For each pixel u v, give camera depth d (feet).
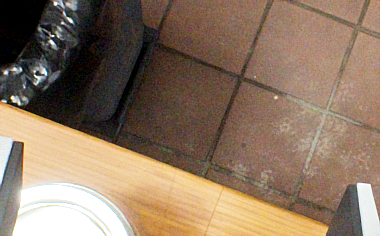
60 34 1.876
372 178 4.596
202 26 4.582
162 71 4.519
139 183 1.576
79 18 1.898
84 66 1.982
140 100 4.482
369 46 4.693
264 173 4.519
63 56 1.880
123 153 1.580
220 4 4.612
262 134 4.547
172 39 4.550
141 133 4.459
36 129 1.564
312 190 4.541
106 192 1.566
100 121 4.175
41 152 1.560
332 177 4.566
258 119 4.556
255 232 1.593
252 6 4.635
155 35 4.270
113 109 3.994
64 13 1.884
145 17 4.547
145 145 4.453
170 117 4.491
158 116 4.483
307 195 4.534
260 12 4.637
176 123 4.491
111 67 3.184
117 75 3.497
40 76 1.865
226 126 4.526
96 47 1.990
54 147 1.564
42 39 1.873
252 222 1.595
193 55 4.554
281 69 4.608
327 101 4.619
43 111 1.917
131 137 4.455
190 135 4.493
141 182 1.577
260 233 1.594
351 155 4.597
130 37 3.421
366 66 4.675
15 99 1.848
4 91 1.848
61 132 1.570
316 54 4.646
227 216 1.590
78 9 1.897
